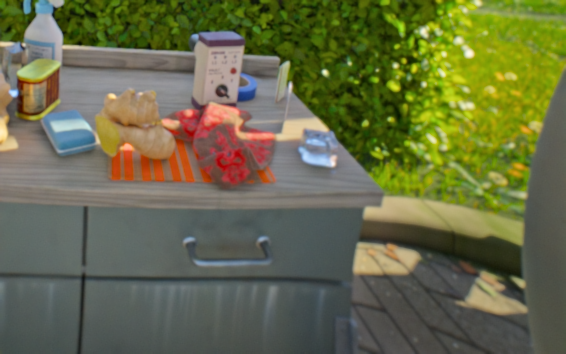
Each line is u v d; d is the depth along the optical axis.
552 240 0.687
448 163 2.029
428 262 1.577
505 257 1.641
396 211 1.647
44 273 0.622
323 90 1.880
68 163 0.629
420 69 1.949
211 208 0.593
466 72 3.334
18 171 0.600
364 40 1.801
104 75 0.965
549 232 0.687
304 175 0.637
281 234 0.628
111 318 0.650
